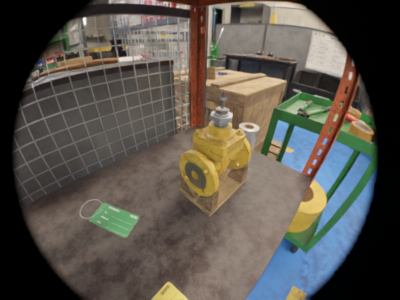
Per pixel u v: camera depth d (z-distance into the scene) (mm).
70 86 432
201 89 689
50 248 298
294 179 492
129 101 593
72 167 534
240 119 942
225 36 3227
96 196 431
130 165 543
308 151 1788
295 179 492
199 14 538
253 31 2794
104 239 333
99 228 354
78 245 316
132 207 407
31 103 336
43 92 384
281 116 615
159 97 681
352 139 461
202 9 556
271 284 763
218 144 324
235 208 408
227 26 3093
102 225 359
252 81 1161
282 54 2634
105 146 597
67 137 485
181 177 420
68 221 361
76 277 261
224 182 466
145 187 463
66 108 449
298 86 2285
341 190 1288
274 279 783
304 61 2435
